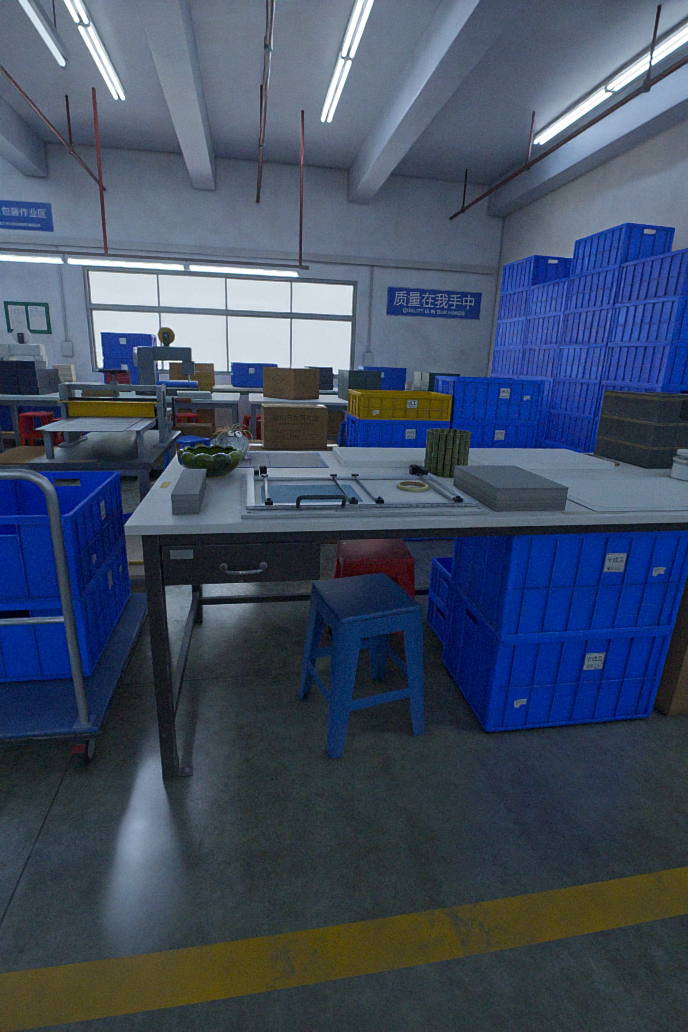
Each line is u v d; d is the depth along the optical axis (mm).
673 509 1462
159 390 2469
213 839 1259
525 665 1605
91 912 1078
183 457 1597
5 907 1078
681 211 4367
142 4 3127
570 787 1453
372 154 5620
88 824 1284
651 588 1592
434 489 1552
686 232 4323
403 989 963
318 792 1410
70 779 1419
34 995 928
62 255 5262
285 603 2502
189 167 5903
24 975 958
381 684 1898
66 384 2437
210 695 1801
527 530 1405
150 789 1398
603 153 5082
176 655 2034
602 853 1253
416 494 1498
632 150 4906
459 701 1816
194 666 1966
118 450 2402
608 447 2313
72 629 1309
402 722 1700
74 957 993
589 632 1595
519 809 1375
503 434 3327
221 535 1261
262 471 1662
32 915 1066
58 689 1545
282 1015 917
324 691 1577
